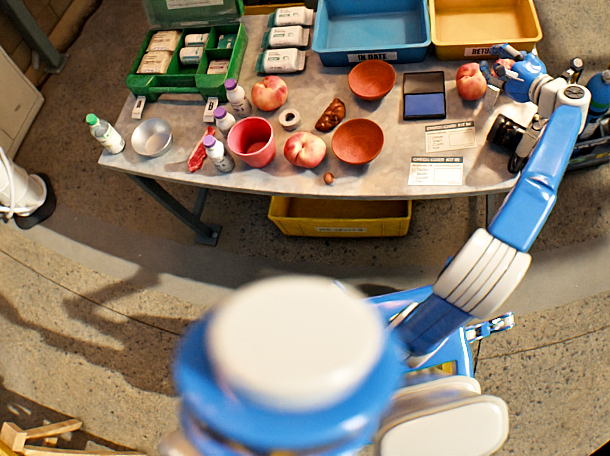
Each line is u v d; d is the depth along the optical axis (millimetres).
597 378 412
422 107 926
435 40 981
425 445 151
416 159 839
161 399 906
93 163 1970
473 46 949
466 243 345
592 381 415
